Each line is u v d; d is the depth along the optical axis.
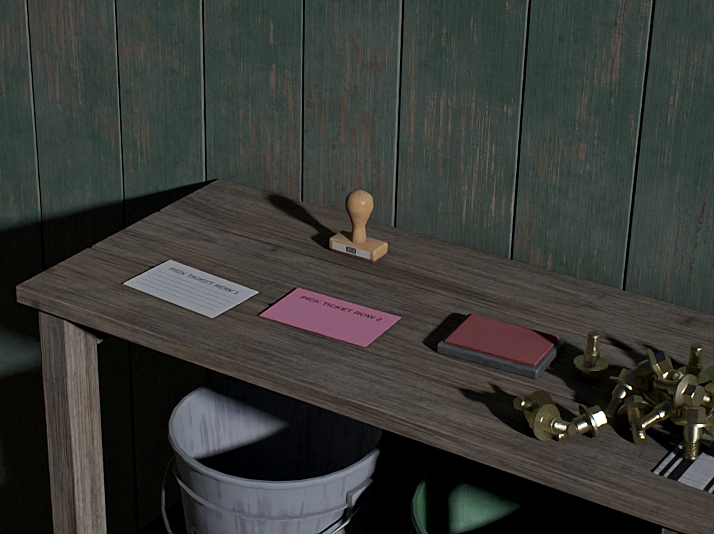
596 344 1.570
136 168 2.096
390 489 2.058
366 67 1.845
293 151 1.948
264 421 1.981
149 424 2.258
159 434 2.254
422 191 1.866
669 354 1.635
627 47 1.663
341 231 1.844
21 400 2.390
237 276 1.772
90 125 2.114
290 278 1.771
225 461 1.976
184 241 1.850
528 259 1.821
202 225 1.891
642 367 1.521
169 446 2.252
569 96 1.719
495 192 1.813
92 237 2.187
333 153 1.915
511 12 1.721
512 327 1.650
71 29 2.071
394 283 1.766
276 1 1.882
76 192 2.172
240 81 1.953
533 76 1.734
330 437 1.972
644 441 1.474
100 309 1.694
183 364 2.179
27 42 2.122
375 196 1.904
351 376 1.579
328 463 1.984
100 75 2.073
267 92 1.937
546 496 1.829
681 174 1.681
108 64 2.059
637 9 1.642
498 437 1.484
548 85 1.728
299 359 1.607
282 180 1.973
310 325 1.668
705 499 1.400
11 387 2.391
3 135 2.208
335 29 1.850
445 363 1.607
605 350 1.639
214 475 1.756
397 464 2.037
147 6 1.989
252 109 1.959
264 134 1.962
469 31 1.757
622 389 1.508
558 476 1.437
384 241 1.863
